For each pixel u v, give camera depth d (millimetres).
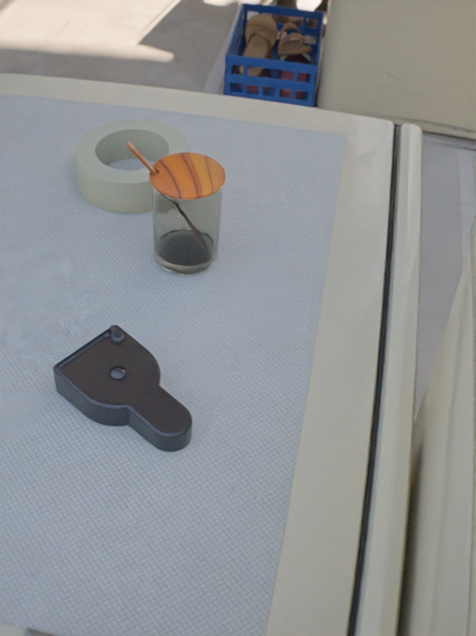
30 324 864
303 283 925
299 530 715
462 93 2234
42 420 781
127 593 664
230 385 822
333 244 974
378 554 702
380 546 707
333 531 716
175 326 872
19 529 698
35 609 647
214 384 822
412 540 759
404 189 1058
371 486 766
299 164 1077
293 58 2552
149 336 861
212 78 2498
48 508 715
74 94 1175
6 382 809
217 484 743
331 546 705
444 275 1940
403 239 989
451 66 2184
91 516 713
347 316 895
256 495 737
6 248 942
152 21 2751
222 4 2867
